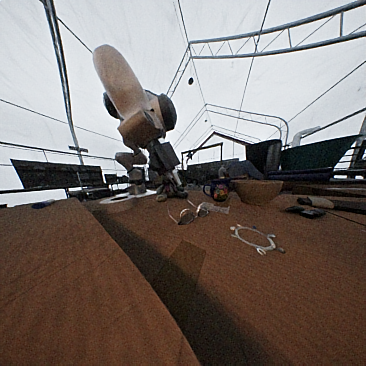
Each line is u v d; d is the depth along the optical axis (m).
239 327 0.089
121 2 3.043
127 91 0.173
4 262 0.130
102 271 0.094
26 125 3.499
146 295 0.072
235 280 0.120
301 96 4.201
